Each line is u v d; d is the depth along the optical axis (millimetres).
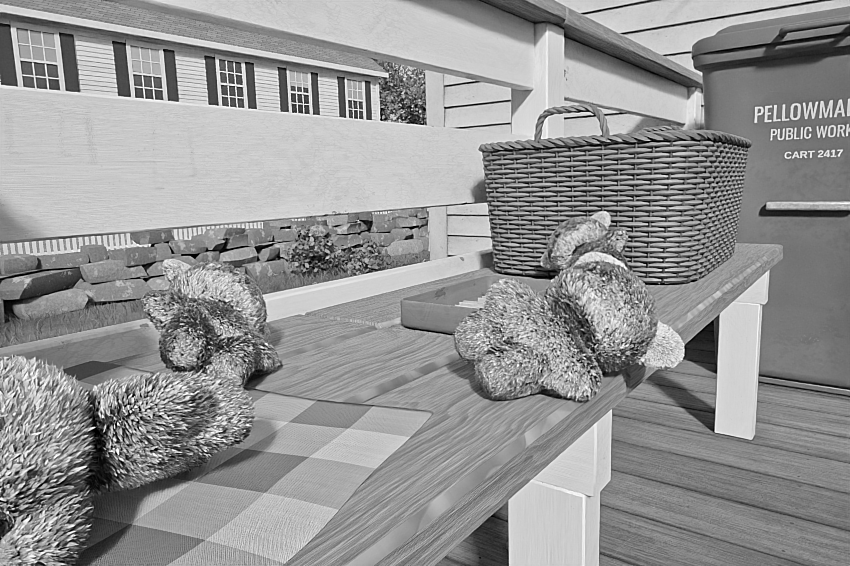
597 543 592
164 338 454
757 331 1352
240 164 736
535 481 586
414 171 1011
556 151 929
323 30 827
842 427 1448
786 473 1235
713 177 907
